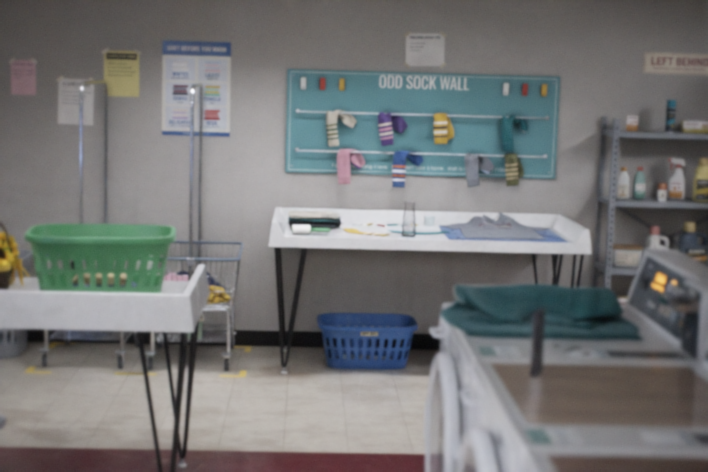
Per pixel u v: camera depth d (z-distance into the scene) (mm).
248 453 5634
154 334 7744
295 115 7565
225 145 7595
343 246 6912
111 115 7545
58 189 7598
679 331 3131
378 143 7608
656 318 3329
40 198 7602
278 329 7771
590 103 7637
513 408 2500
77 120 7539
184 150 7591
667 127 7443
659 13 7573
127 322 4658
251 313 7750
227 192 7637
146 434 5875
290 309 7755
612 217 7403
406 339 7240
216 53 7510
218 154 7601
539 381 2721
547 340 3142
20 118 7528
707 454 2226
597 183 7709
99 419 6097
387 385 6909
